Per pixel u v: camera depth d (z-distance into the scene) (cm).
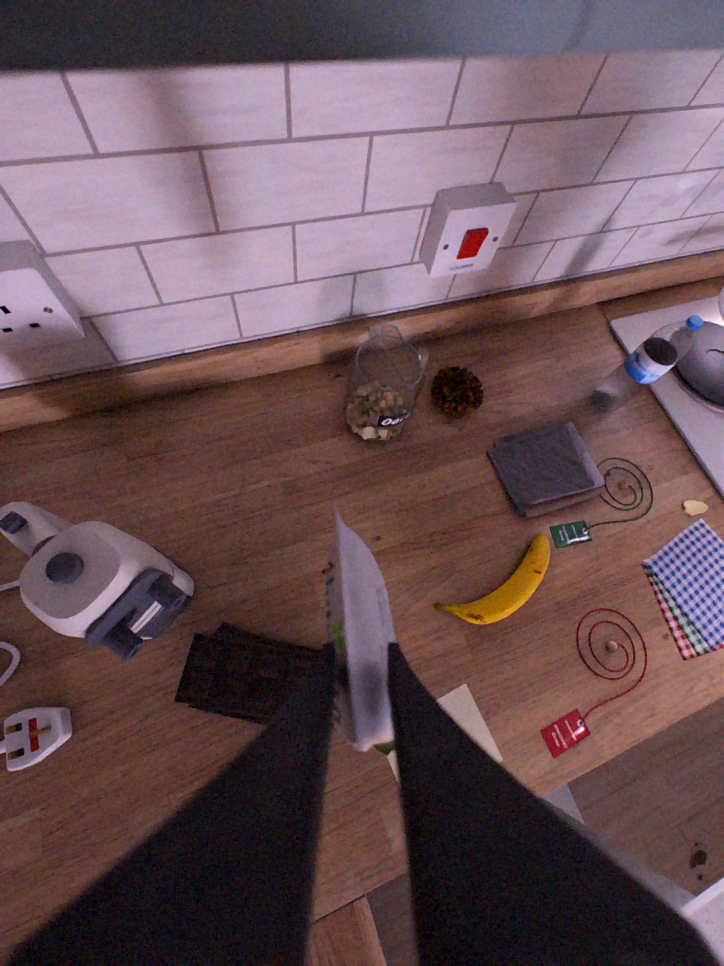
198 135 32.9
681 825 127.1
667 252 70.8
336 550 15.9
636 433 65.3
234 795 7.2
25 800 39.8
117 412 55.3
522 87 38.2
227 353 53.9
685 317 75.3
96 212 35.3
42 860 38.4
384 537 53.8
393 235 48.0
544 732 47.7
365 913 40.0
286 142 35.5
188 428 55.8
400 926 109.9
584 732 48.3
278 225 42.0
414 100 36.0
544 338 70.1
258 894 5.5
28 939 5.0
